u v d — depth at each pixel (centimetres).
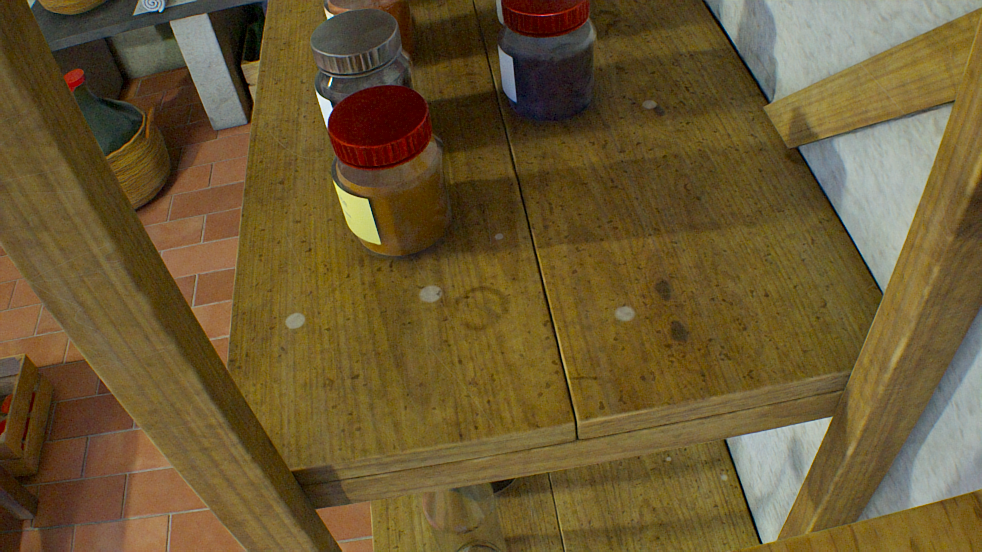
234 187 279.2
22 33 21.0
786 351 45.7
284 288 52.5
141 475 206.7
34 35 21.7
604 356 46.7
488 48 68.3
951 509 18.2
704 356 46.0
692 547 82.2
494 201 55.9
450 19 72.1
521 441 44.6
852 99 45.6
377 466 44.6
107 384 31.3
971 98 28.4
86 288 27.1
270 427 45.7
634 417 44.4
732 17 65.2
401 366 47.6
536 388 45.8
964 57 33.7
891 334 38.5
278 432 45.4
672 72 63.8
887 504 51.0
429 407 45.6
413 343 48.6
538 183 56.7
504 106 62.8
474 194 56.6
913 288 35.6
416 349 48.3
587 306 49.2
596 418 44.2
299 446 44.7
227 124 300.9
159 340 29.7
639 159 57.4
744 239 51.5
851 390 44.3
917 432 45.7
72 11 264.3
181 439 34.9
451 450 44.3
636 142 58.6
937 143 38.9
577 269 51.2
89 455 212.0
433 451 44.2
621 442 46.2
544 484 88.7
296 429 45.4
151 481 205.2
